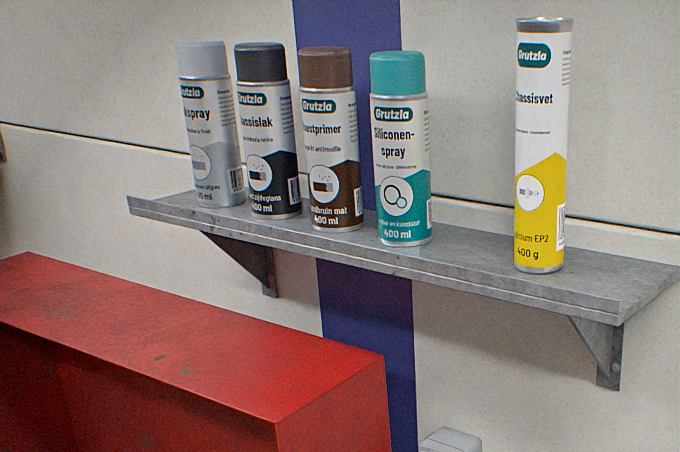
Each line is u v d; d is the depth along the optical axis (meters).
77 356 1.590
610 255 0.957
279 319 1.336
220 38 1.197
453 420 1.197
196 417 1.439
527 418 1.120
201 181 1.146
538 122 0.836
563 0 0.897
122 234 1.495
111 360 1.139
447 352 1.160
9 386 1.578
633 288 0.859
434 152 1.057
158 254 1.456
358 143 1.034
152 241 1.453
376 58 0.918
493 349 1.112
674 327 0.953
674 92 0.864
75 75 1.413
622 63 0.884
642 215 0.929
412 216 0.978
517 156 0.865
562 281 0.880
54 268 1.467
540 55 0.810
